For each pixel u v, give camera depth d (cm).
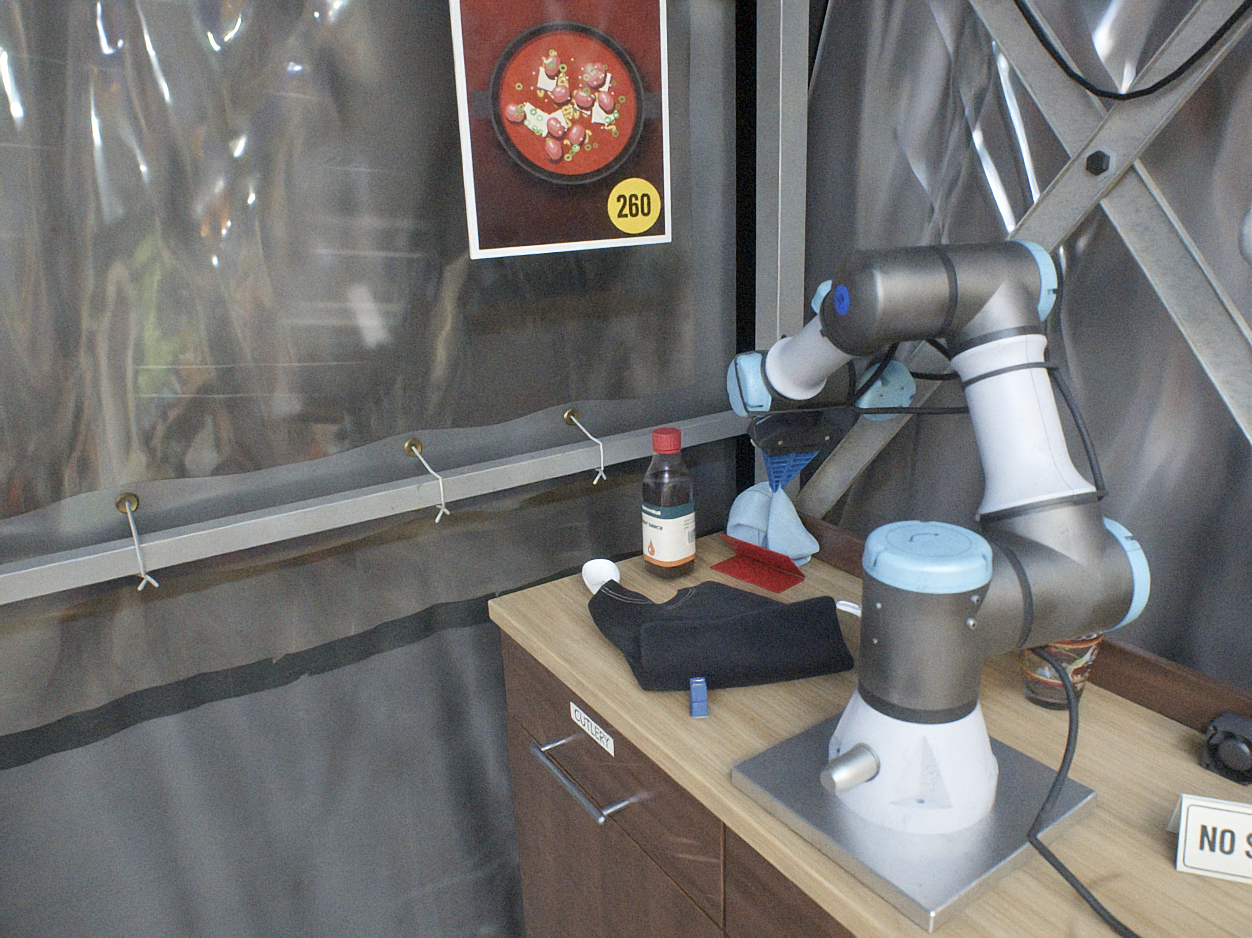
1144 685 83.2
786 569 113.4
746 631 94.7
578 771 99.0
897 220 329.6
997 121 288.4
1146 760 76.3
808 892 66.6
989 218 298.0
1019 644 66.8
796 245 124.7
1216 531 116.9
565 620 104.4
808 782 72.7
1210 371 79.0
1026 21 87.0
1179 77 75.6
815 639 93.6
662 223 105.2
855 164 335.1
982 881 62.2
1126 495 243.0
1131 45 218.4
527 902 122.4
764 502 115.6
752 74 300.5
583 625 103.1
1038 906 61.7
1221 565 117.2
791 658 91.3
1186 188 214.7
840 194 334.6
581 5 93.4
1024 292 71.7
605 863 97.9
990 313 71.2
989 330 71.1
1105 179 82.7
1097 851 66.4
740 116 301.9
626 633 97.9
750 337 327.4
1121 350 236.3
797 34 116.2
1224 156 107.3
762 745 80.6
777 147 119.5
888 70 319.4
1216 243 110.0
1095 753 77.5
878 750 67.3
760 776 73.6
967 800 66.2
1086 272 240.0
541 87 93.2
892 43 315.7
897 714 66.5
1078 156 84.0
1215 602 118.7
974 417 73.3
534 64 92.2
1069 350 248.6
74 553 87.3
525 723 109.4
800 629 94.5
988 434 71.8
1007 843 65.2
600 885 100.3
